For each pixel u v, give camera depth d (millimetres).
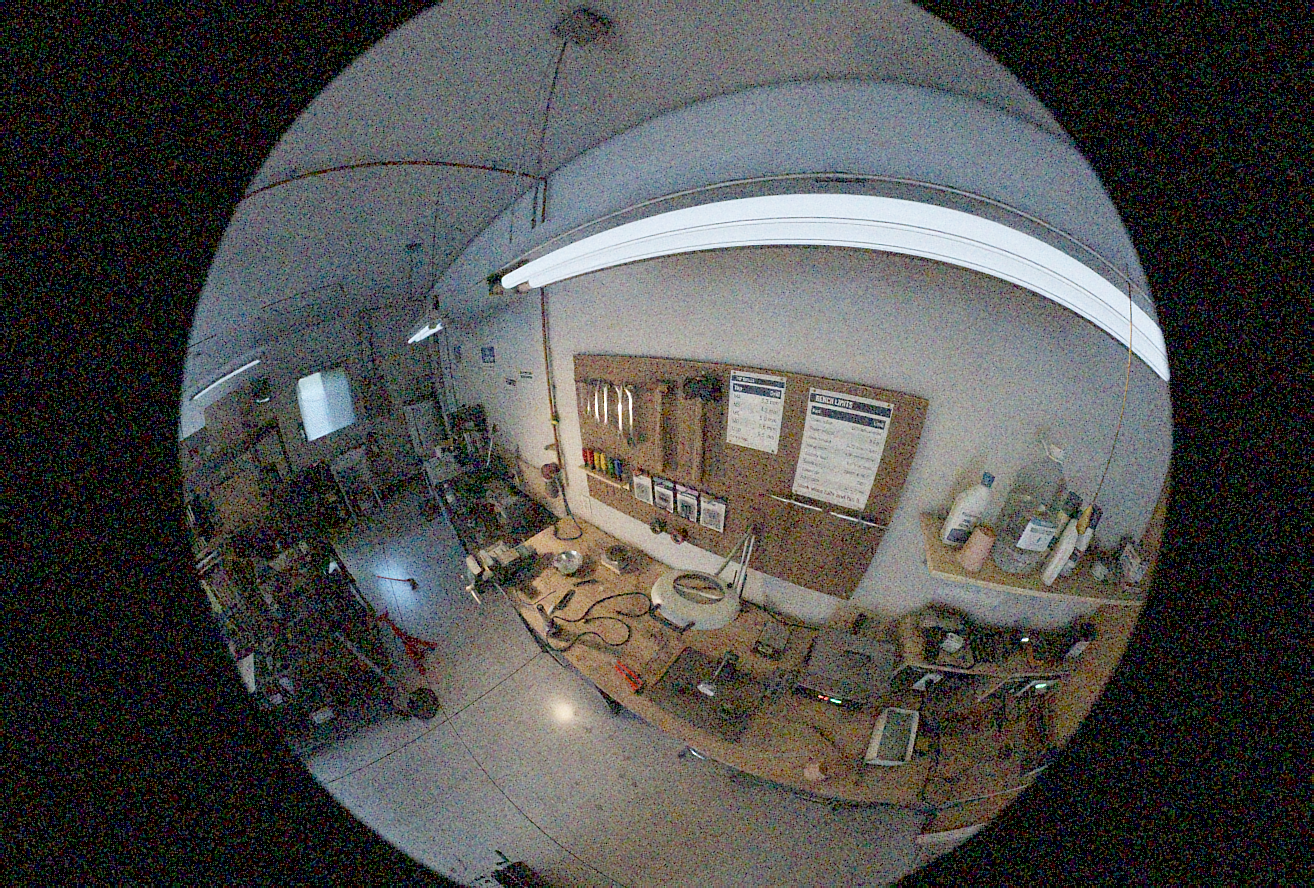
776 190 178
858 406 602
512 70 220
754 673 740
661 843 371
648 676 744
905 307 479
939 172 84
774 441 759
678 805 605
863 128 322
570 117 518
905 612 659
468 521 1545
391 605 1402
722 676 677
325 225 364
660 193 214
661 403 897
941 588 568
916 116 212
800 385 672
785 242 235
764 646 822
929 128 213
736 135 502
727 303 729
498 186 874
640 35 192
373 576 1585
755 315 698
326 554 818
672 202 222
